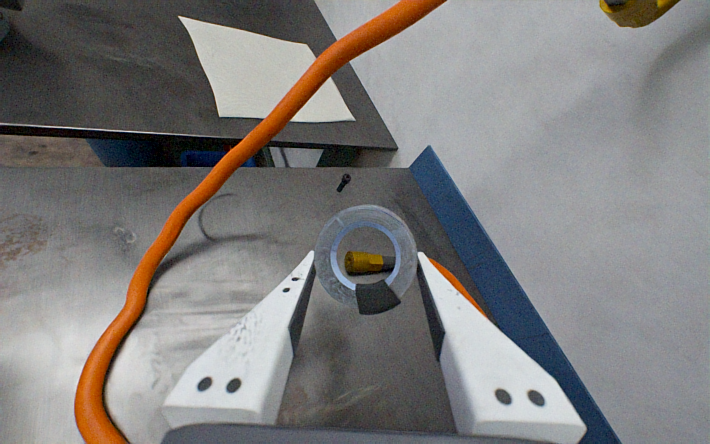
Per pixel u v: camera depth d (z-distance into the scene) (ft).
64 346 0.600
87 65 1.015
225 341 0.307
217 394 0.251
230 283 0.823
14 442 0.505
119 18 1.221
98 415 0.541
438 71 1.385
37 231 0.687
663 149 0.773
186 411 0.247
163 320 0.702
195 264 0.809
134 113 0.993
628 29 0.806
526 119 1.064
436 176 1.442
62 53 0.995
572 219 0.971
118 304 0.680
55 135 1.001
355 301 0.457
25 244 0.663
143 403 0.606
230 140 1.143
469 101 1.259
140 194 0.847
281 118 0.579
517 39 1.061
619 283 0.882
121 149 3.115
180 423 0.258
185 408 0.245
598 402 0.962
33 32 0.989
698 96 0.712
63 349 0.597
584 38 0.892
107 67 1.050
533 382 0.256
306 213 1.094
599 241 0.914
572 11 0.911
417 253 0.464
